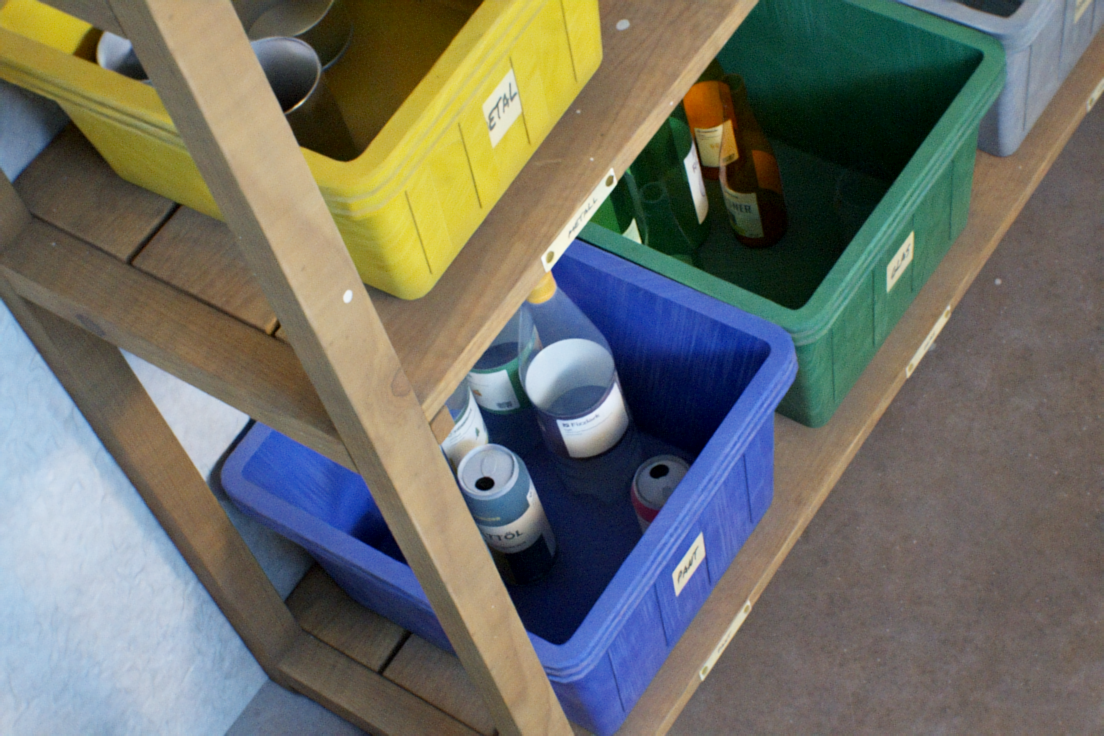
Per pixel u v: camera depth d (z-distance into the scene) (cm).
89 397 167.8
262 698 211.6
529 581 202.4
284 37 142.8
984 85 196.1
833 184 223.4
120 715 194.6
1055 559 202.5
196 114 109.4
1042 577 201.7
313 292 122.7
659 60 150.3
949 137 193.7
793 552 208.6
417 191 134.7
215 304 146.2
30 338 164.2
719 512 190.9
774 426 208.8
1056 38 215.0
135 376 171.4
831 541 208.4
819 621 203.9
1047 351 215.5
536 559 200.1
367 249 137.7
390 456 136.6
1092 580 200.5
